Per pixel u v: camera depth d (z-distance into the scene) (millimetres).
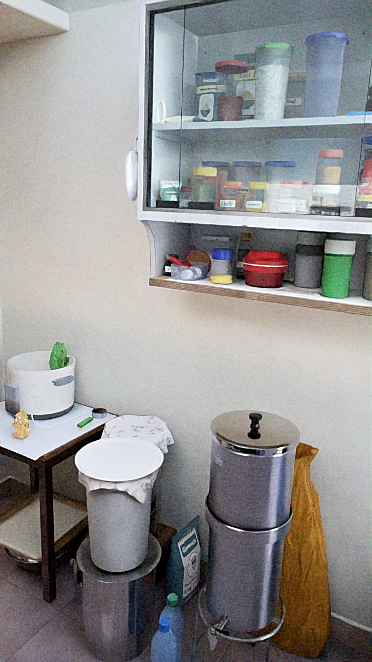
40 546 2015
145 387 2046
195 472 2002
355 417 1629
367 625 1754
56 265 2161
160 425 1947
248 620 1464
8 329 2399
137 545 1628
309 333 1651
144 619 1688
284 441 1352
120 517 1565
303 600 1693
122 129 1859
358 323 1565
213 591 1500
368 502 1664
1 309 2396
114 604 1619
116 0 1767
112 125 1877
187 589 1940
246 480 1346
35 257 2215
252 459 1328
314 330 1641
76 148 1983
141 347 2016
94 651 1706
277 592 1505
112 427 1922
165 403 2010
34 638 1780
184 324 1891
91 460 1621
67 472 2389
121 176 1902
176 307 1894
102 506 1560
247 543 1382
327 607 1689
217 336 1829
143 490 1538
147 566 1659
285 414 1753
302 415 1722
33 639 1776
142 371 2037
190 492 2035
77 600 1934
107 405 2172
